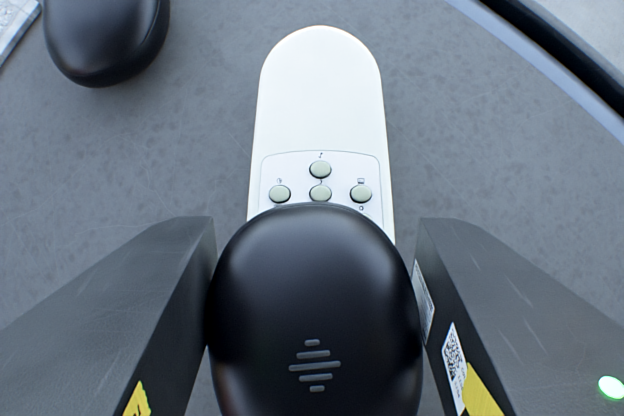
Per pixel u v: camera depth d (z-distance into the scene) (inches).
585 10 41.43
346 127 4.57
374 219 4.46
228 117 5.51
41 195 5.44
